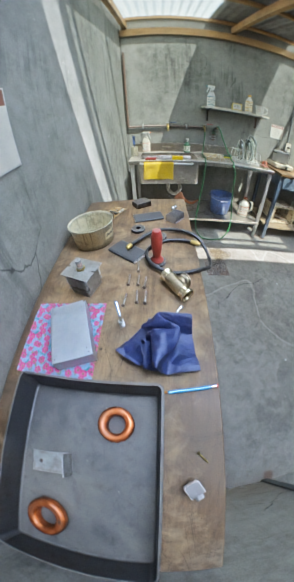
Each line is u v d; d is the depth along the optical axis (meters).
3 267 0.399
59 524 0.178
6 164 0.335
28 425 0.318
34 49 0.207
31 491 0.228
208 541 0.175
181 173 1.736
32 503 0.197
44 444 0.299
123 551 0.164
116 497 0.242
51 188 0.578
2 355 0.388
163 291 0.552
